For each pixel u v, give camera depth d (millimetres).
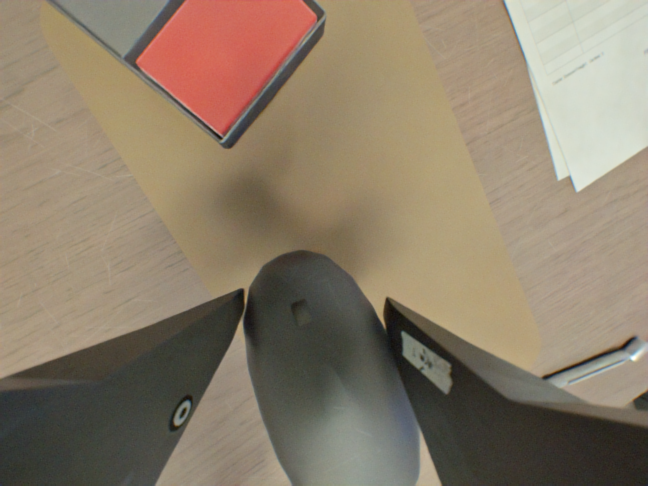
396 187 172
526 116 185
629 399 235
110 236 153
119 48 136
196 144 150
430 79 167
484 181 186
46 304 152
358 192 169
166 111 146
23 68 137
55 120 142
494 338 199
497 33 175
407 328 74
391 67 162
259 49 137
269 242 163
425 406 63
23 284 149
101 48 138
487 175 186
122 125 143
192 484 179
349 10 155
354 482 66
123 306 158
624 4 185
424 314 187
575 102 188
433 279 185
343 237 171
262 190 159
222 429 178
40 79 138
